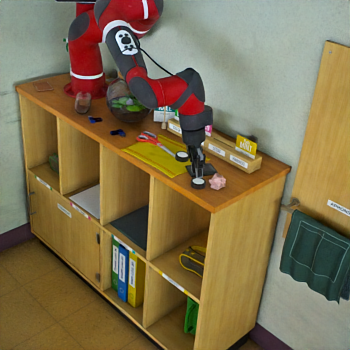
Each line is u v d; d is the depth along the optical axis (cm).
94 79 230.8
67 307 249.8
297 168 190.2
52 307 249.1
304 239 187.4
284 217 204.7
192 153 169.7
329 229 179.7
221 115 211.1
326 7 164.1
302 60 176.3
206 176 183.5
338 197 181.6
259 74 191.0
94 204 237.9
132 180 227.0
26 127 249.2
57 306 249.9
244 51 192.4
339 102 169.5
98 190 247.7
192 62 213.0
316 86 173.6
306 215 186.4
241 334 228.9
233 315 214.3
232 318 214.9
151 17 182.7
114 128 209.3
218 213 171.4
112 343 233.8
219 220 173.8
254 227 194.1
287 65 181.2
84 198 241.3
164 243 210.8
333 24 164.2
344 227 183.9
